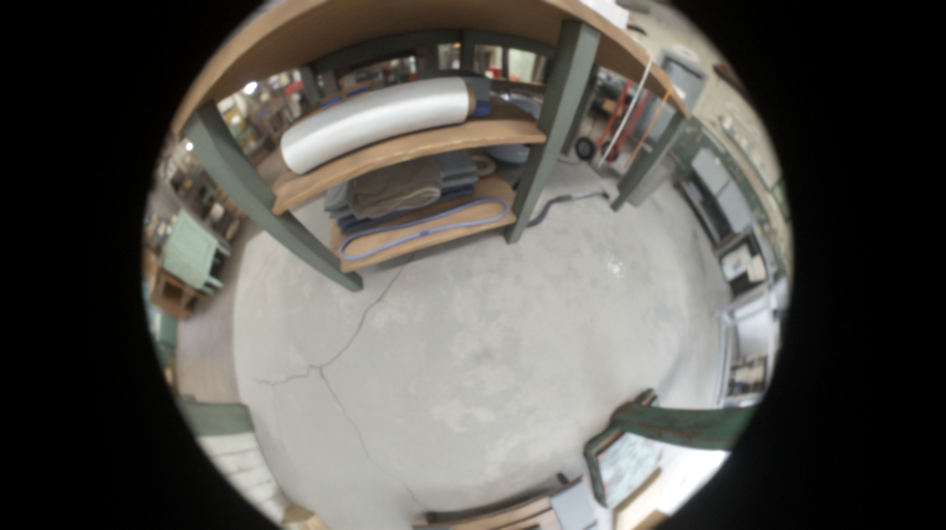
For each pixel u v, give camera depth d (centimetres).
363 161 28.8
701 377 37.8
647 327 63.0
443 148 32.0
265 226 24.5
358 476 30.1
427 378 56.3
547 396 53.1
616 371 55.0
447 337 63.5
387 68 226.9
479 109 37.1
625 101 173.3
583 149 114.9
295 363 51.0
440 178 47.6
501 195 70.6
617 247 84.5
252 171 16.4
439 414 50.1
